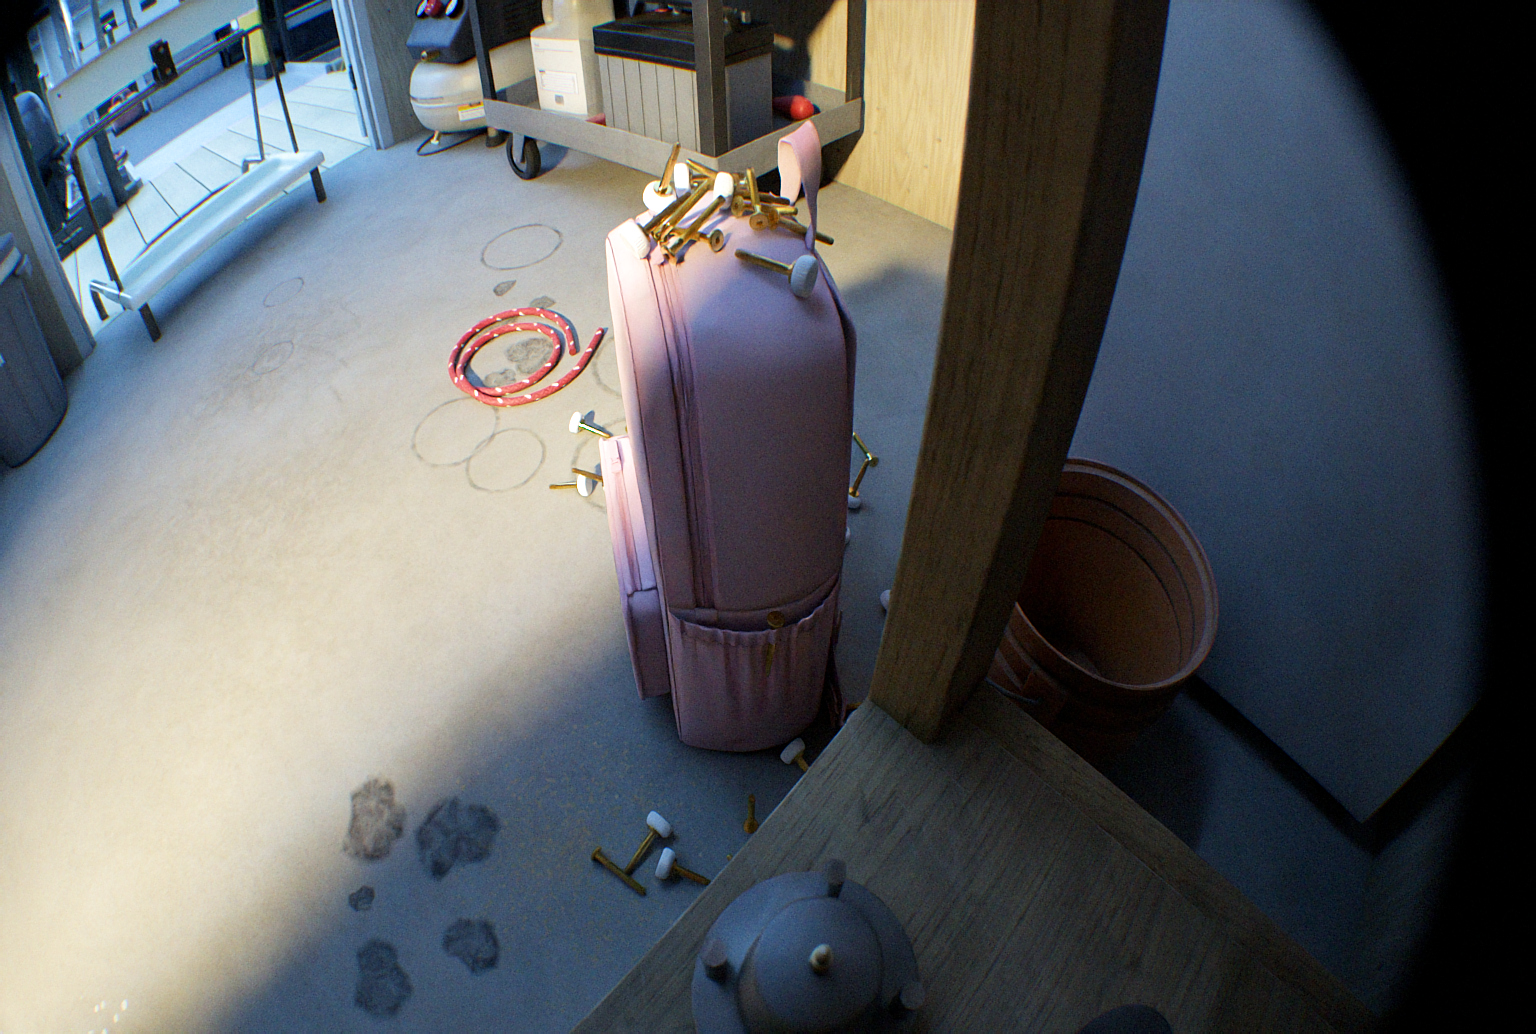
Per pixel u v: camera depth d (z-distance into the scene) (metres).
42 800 0.649
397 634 0.767
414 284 1.206
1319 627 0.467
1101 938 0.309
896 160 1.196
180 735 0.703
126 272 1.269
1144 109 0.183
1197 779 0.592
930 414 0.265
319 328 1.163
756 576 0.507
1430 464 0.314
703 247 0.450
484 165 1.513
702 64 0.882
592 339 1.026
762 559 0.498
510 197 1.381
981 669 0.409
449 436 0.947
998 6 0.153
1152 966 0.294
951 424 0.260
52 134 2.632
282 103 1.384
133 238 1.770
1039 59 0.155
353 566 0.828
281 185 1.396
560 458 0.903
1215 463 0.499
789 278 0.425
